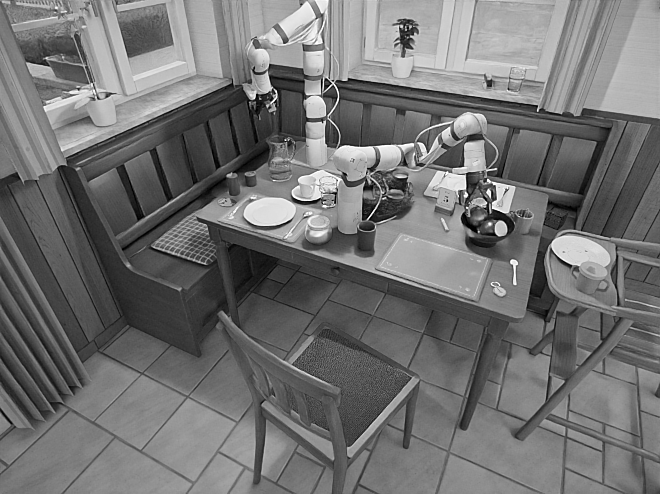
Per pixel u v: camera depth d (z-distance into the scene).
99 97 1.853
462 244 1.624
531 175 2.340
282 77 2.707
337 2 2.291
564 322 1.818
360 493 1.625
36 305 1.717
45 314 1.749
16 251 1.545
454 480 1.662
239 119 2.598
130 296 2.097
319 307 2.401
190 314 1.987
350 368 1.505
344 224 1.647
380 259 1.546
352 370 1.498
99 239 1.925
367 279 1.579
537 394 1.960
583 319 2.325
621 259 1.570
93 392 1.974
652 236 2.294
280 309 2.390
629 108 2.037
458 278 1.463
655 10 1.810
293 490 1.634
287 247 1.627
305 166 2.125
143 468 1.701
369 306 2.407
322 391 0.966
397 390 1.450
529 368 2.073
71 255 1.892
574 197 2.286
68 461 1.723
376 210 1.743
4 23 1.361
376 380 1.469
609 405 1.915
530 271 1.499
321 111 1.960
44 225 1.744
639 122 2.044
